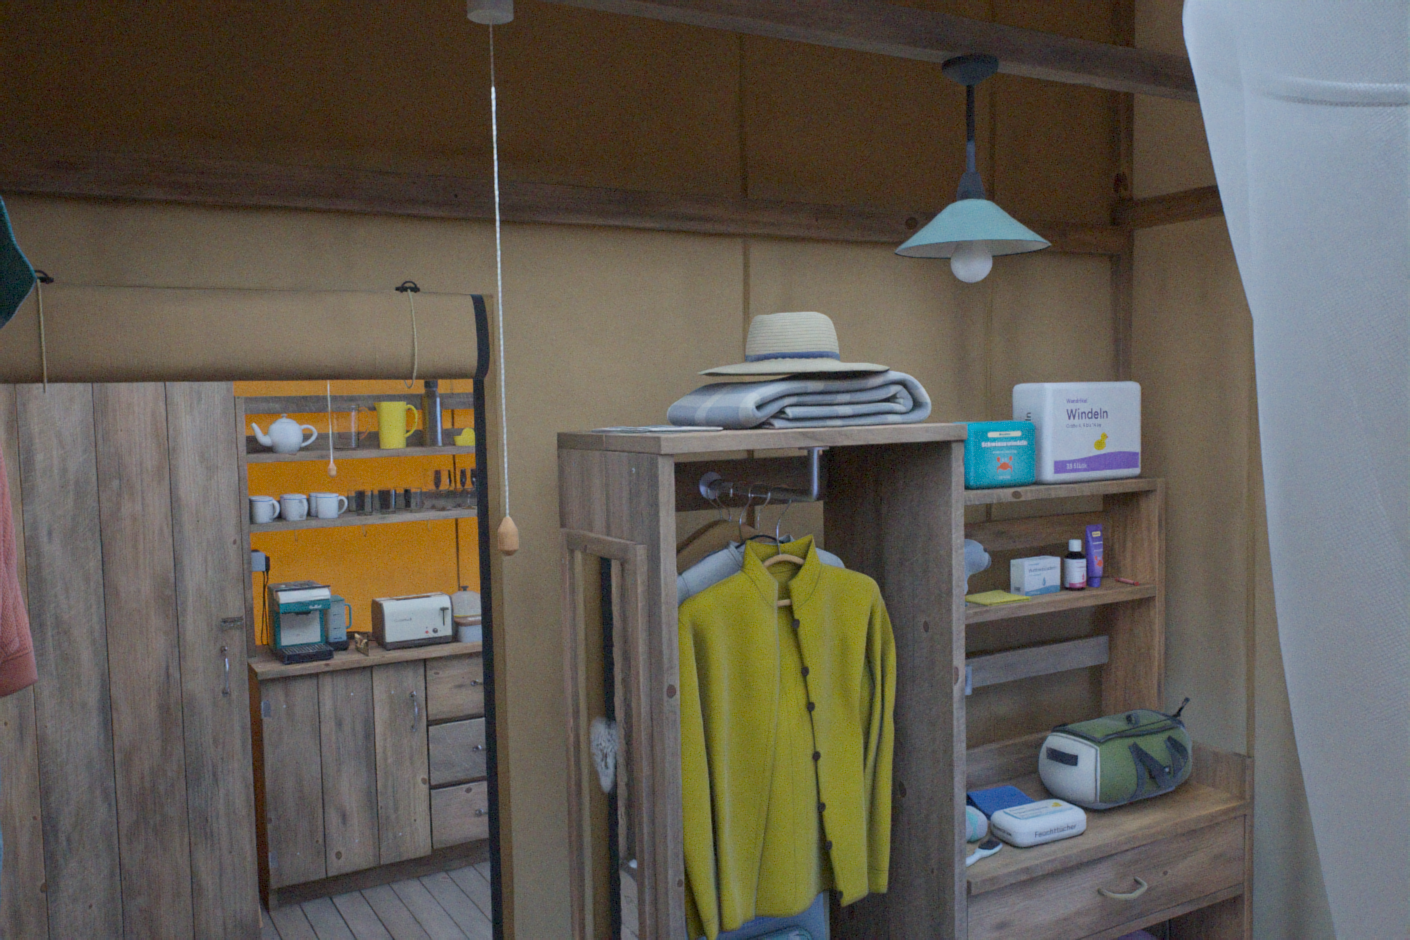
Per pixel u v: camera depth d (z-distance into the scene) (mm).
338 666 4374
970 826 2474
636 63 2379
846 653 2283
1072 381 3032
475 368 2132
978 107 2845
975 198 1702
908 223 2687
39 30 1889
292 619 4453
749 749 2197
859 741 2303
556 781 2390
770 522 2601
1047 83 2945
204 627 3939
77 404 3696
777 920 2526
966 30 1674
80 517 3715
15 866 3656
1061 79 1813
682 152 2464
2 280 1139
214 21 2007
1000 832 2482
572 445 2218
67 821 3733
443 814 4631
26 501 3629
